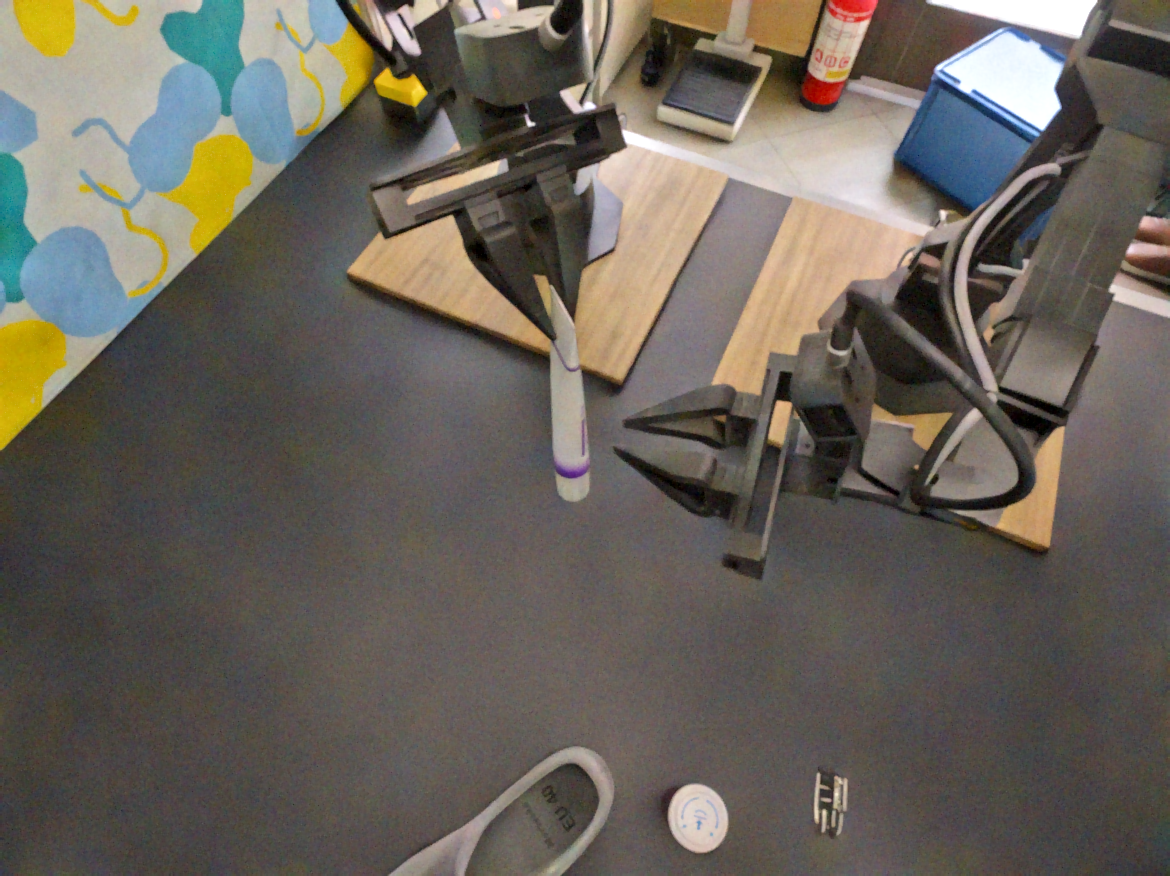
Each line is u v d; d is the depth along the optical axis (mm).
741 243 880
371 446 727
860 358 311
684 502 409
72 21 625
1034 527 678
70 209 689
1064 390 319
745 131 2284
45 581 650
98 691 603
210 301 820
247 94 834
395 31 334
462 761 580
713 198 900
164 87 731
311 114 945
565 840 539
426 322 809
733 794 571
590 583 657
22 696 600
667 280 829
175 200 798
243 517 685
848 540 683
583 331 789
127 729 588
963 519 353
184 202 810
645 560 669
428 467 716
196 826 553
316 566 661
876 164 2213
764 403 401
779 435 725
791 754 586
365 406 751
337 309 817
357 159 947
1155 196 2143
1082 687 617
